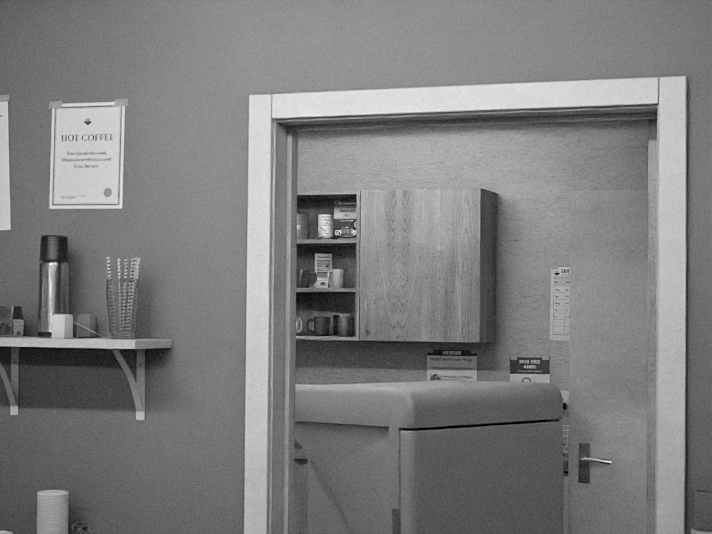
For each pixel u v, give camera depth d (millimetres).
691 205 3344
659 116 3361
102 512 3838
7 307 3815
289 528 3754
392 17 3606
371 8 3626
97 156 3876
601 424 5556
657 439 3353
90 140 3884
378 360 7549
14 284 3951
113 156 3859
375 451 5109
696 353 3329
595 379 5571
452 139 7452
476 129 7410
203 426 3746
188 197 3781
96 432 3851
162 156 3810
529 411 5380
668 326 3337
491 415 5239
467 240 7073
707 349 3321
